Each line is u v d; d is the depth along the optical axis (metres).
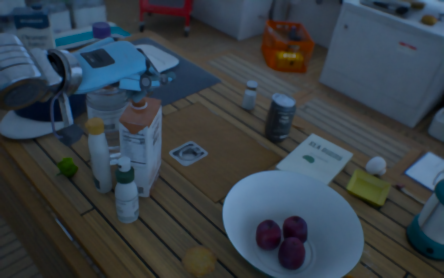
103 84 0.536
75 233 0.707
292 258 0.645
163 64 1.244
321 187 0.740
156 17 3.533
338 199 0.718
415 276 0.712
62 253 0.707
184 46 3.105
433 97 2.445
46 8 1.044
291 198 0.760
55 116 0.928
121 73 0.551
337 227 0.704
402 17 2.311
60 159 0.857
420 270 0.724
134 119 0.685
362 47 2.526
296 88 1.848
